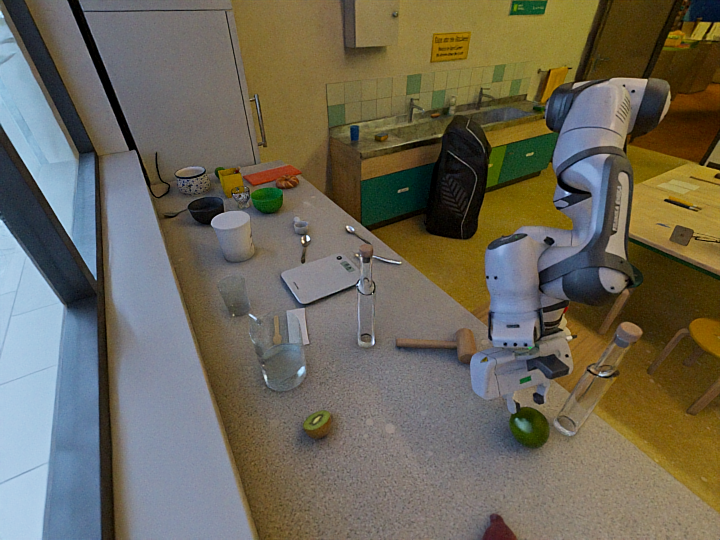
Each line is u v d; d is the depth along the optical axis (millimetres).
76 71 1339
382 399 749
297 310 966
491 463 643
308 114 2607
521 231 870
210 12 1451
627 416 1626
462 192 2600
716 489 1380
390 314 954
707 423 1597
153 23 1376
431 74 2982
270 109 2446
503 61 3337
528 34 3327
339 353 848
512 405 636
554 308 911
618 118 615
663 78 6093
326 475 628
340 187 2912
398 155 2635
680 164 4161
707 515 576
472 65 3169
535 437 623
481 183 2533
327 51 2446
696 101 6816
